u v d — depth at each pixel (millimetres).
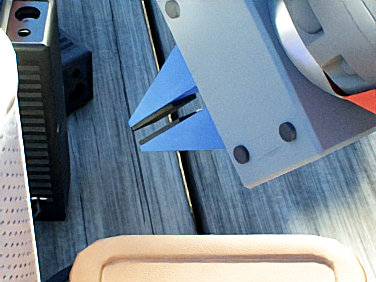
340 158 632
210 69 352
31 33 516
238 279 483
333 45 283
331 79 307
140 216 598
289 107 329
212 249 493
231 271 486
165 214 600
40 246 583
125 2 732
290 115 330
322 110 331
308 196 611
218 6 339
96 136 642
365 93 286
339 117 333
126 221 596
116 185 615
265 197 610
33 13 534
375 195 612
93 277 481
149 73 682
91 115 654
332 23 279
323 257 491
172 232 591
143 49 698
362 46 275
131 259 490
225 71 347
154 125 649
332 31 280
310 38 296
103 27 713
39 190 576
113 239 496
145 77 679
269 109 337
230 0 334
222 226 594
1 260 398
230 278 483
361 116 338
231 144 356
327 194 612
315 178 620
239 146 352
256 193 612
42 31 517
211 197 609
